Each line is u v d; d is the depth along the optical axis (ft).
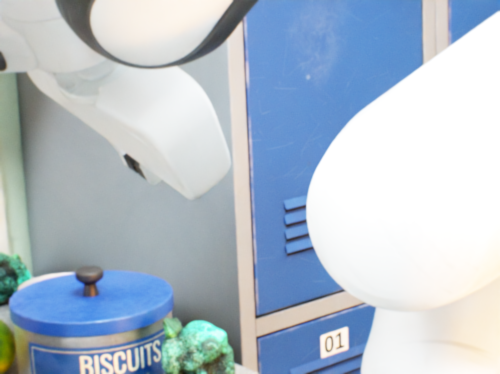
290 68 4.377
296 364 4.616
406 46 4.712
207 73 4.312
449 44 4.861
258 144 4.342
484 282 2.085
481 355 2.311
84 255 5.187
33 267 5.561
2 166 5.412
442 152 1.957
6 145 5.408
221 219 4.399
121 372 3.944
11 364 4.221
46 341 3.925
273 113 4.362
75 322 3.877
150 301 4.042
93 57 2.664
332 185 2.017
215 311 4.528
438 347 2.338
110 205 4.957
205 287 4.549
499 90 2.015
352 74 4.563
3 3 2.593
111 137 2.954
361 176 1.980
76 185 5.136
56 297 4.116
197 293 4.596
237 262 4.373
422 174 1.947
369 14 4.570
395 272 1.984
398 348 2.379
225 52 4.213
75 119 5.049
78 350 3.902
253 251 4.411
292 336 4.581
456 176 1.948
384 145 1.979
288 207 4.458
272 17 4.293
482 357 2.308
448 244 1.953
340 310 4.732
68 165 5.158
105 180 4.953
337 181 2.010
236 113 4.261
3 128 5.387
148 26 2.199
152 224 4.746
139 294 4.114
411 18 4.706
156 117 2.675
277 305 4.512
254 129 4.320
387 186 1.957
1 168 5.411
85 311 3.970
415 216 1.945
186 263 4.616
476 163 1.962
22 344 4.013
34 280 4.742
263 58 4.296
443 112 2.003
